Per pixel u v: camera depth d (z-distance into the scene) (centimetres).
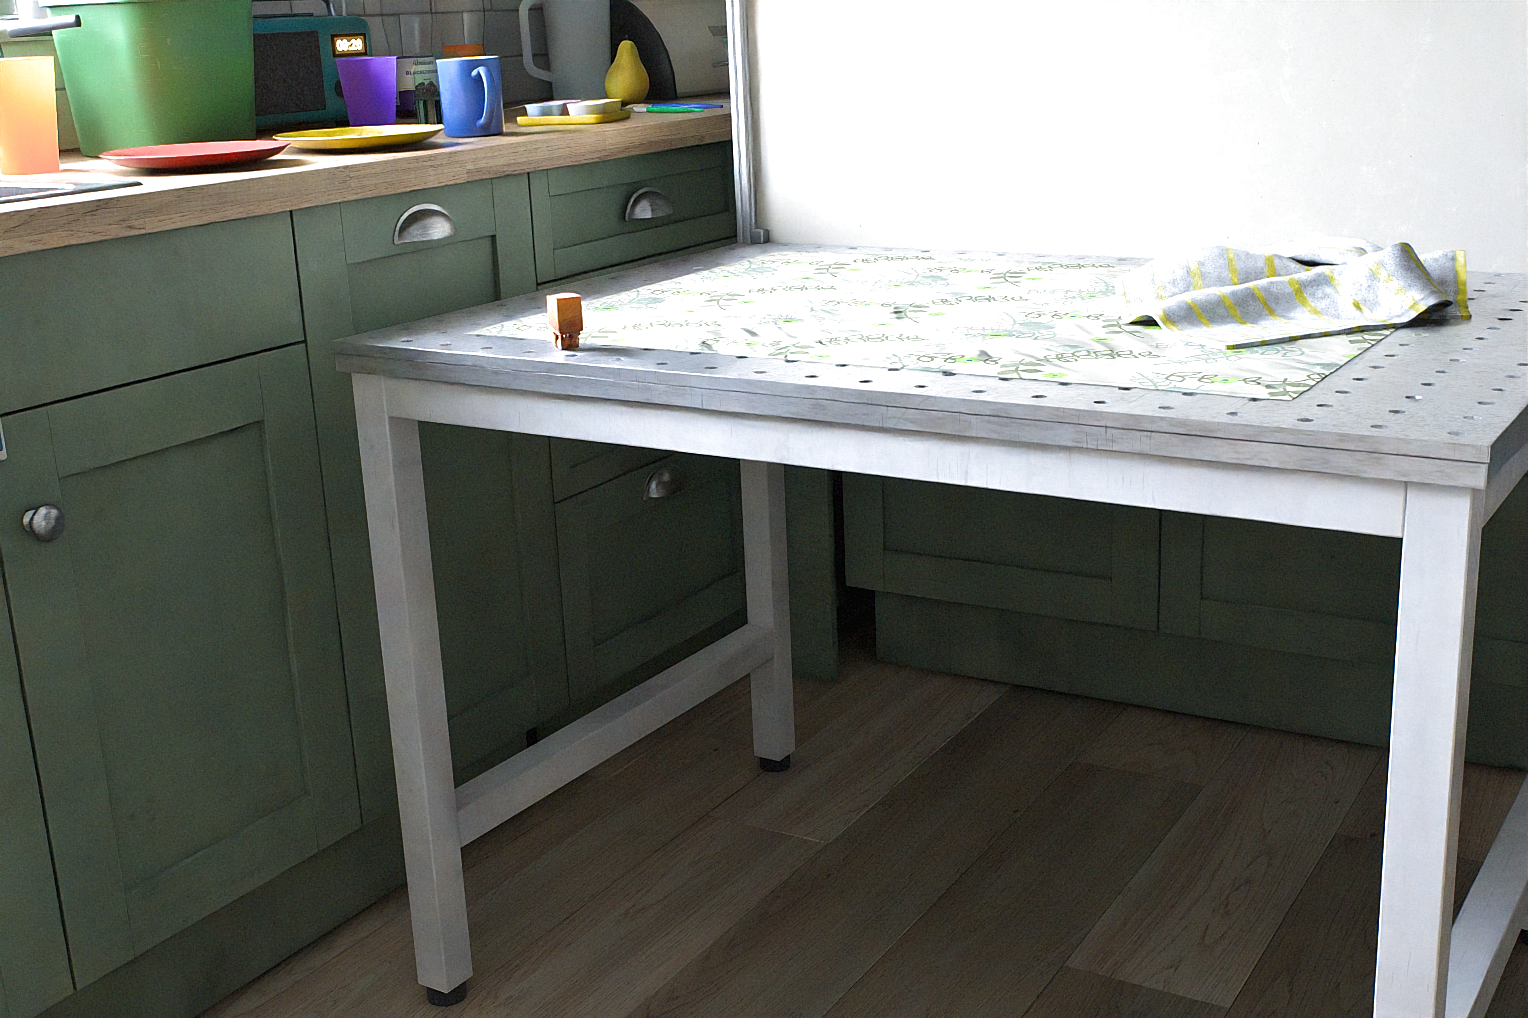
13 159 189.6
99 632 169.6
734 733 263.3
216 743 184.0
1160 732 257.1
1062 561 260.1
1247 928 202.6
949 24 211.0
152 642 175.3
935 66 213.4
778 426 148.8
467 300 210.6
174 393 173.3
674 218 246.5
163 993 188.9
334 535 194.5
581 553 234.7
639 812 238.6
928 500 269.2
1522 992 187.5
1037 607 263.4
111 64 205.8
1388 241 189.9
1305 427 123.6
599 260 231.1
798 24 222.0
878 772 247.8
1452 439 118.7
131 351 168.3
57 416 162.0
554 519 228.8
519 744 238.2
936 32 212.1
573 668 236.0
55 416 161.8
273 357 183.9
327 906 209.3
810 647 281.8
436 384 169.3
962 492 265.8
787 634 245.7
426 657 183.2
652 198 236.8
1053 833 227.6
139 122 206.8
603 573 241.0
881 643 287.4
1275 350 149.6
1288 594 243.3
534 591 226.8
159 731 177.3
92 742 169.3
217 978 195.4
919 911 209.5
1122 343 155.4
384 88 224.0
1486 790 234.3
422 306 203.9
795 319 174.2
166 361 172.0
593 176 228.0
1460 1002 146.9
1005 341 158.6
